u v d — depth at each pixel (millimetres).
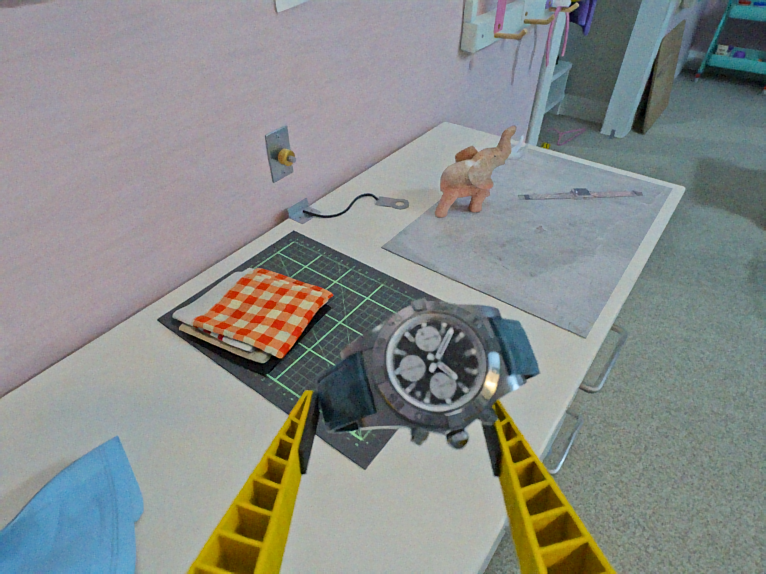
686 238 2044
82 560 321
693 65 3671
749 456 1295
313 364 487
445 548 358
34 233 448
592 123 2949
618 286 577
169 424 439
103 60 435
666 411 1402
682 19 2848
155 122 498
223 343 495
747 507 1193
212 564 125
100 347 509
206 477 401
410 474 401
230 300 534
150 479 400
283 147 655
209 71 524
